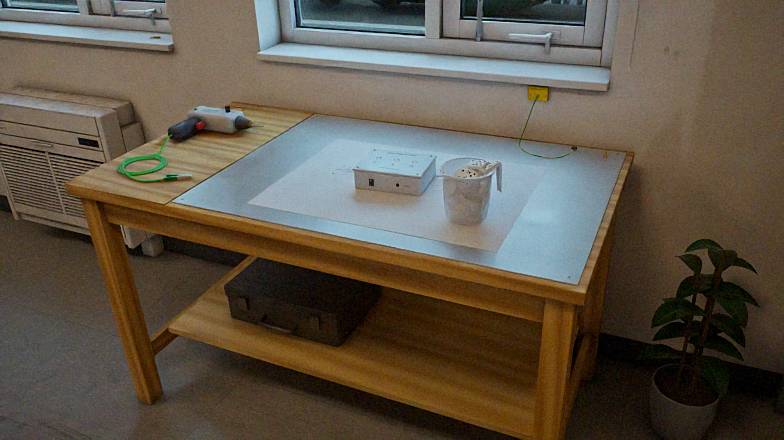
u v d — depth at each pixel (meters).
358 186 1.689
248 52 2.354
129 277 1.966
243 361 2.332
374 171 1.650
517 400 1.811
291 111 2.269
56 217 2.960
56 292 2.767
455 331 2.090
